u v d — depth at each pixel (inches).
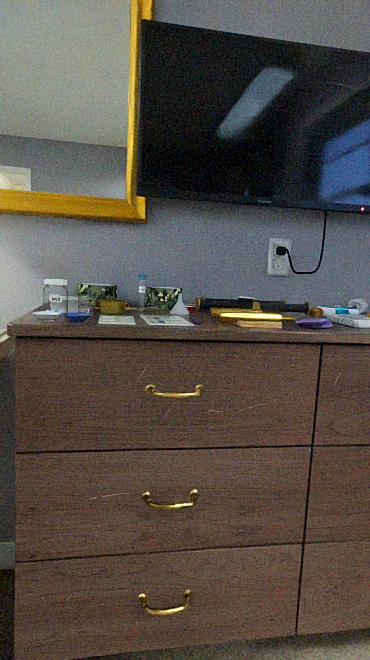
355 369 34.93
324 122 47.79
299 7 48.18
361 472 36.45
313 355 34.13
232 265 51.20
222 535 35.11
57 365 30.86
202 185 46.55
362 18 49.52
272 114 46.71
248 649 42.57
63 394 31.24
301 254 52.45
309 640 44.01
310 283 53.20
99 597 34.07
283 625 37.36
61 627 33.90
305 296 53.34
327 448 35.57
